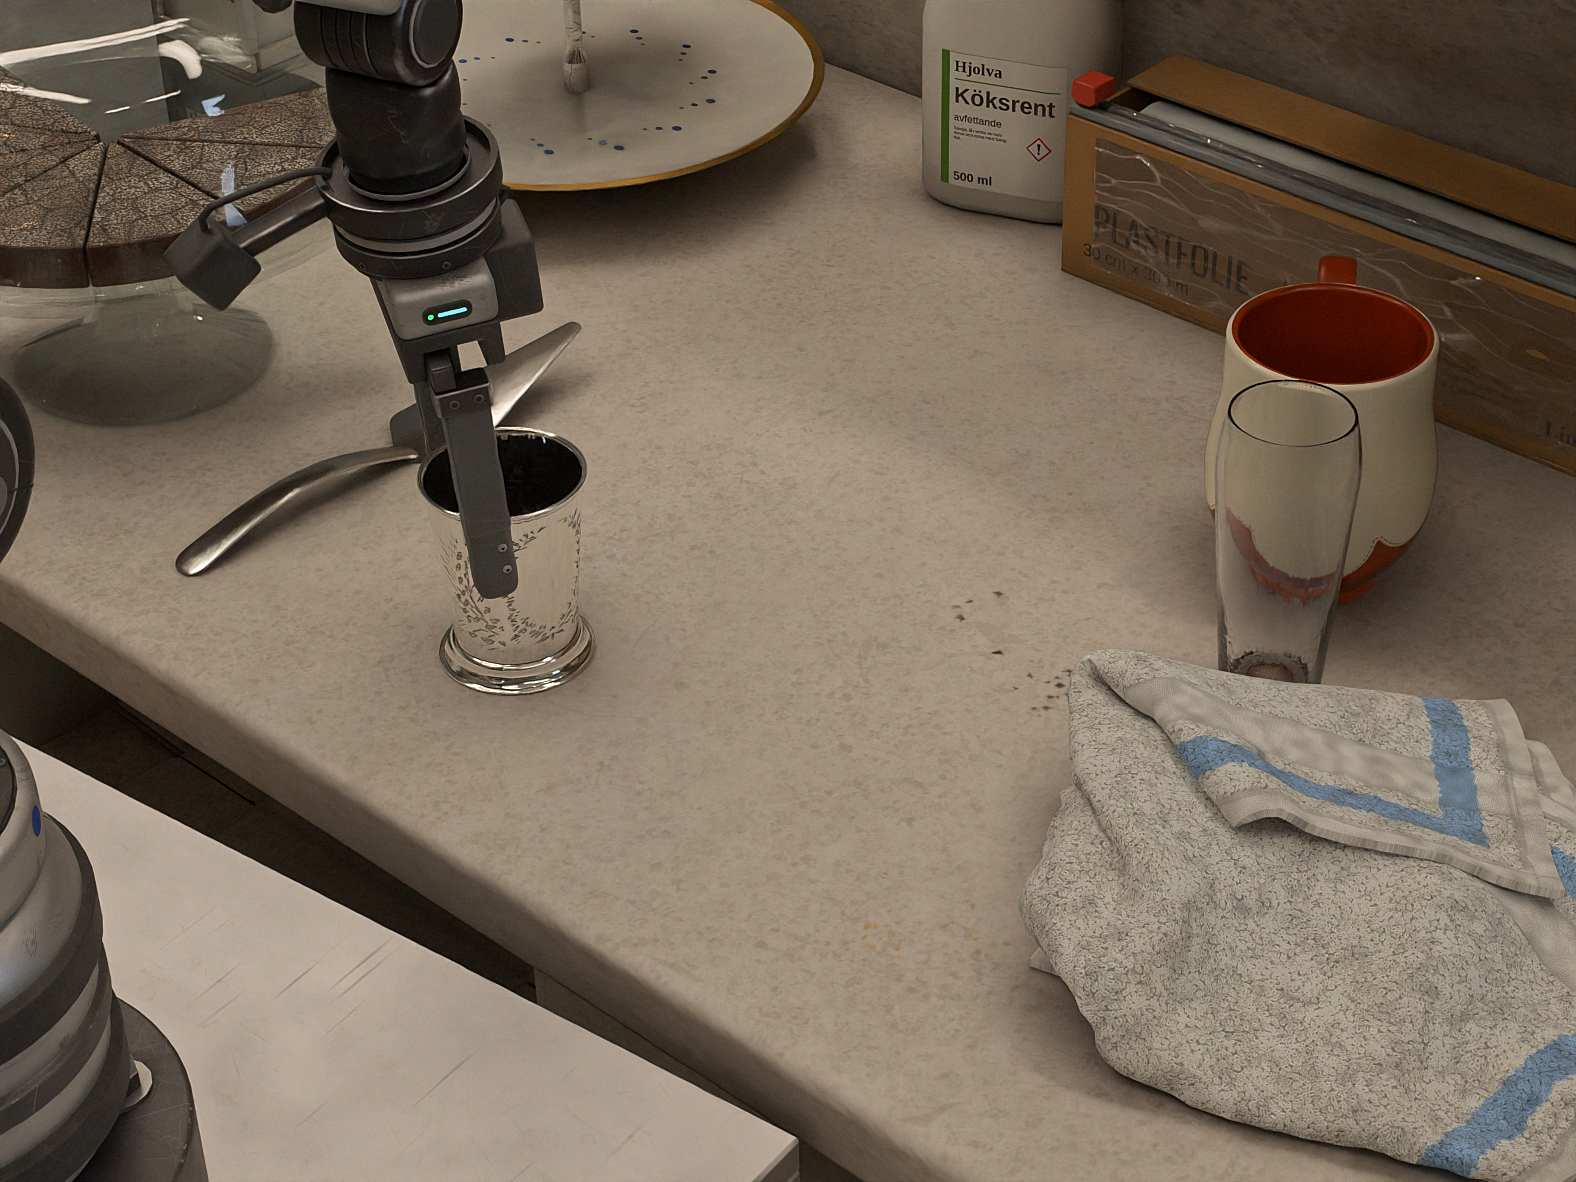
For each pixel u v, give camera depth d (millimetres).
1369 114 1507
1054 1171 1042
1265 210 1440
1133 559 1340
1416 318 1271
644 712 1258
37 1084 958
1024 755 1229
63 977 953
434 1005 1146
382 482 1404
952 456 1412
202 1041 1133
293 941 1177
